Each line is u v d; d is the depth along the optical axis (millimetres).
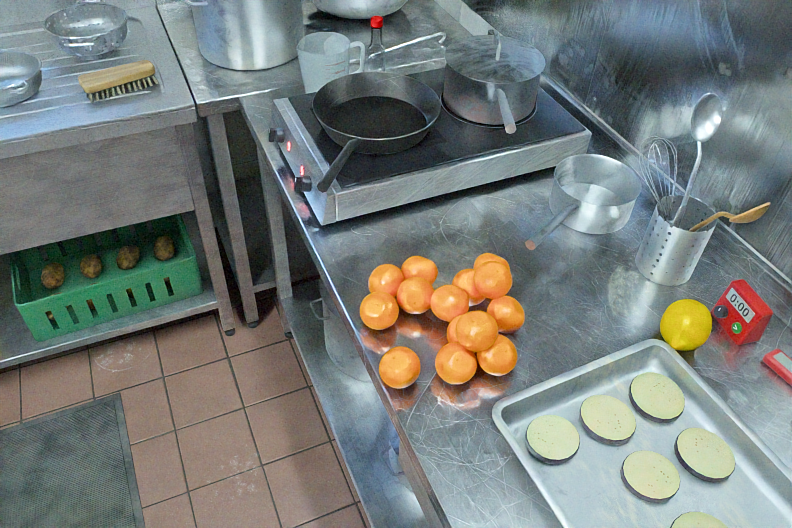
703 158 1205
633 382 1002
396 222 1276
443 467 910
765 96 1054
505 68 1319
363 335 1073
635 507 875
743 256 1161
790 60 999
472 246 1233
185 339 2169
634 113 1342
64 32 1820
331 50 1650
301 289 2069
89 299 1973
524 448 933
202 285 2060
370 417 1746
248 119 1529
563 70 1521
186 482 1814
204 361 2107
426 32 1867
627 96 1348
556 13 1491
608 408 967
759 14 1027
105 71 1578
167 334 2182
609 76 1382
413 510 1567
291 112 1395
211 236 1870
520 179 1386
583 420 951
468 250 1225
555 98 1554
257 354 2134
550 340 1077
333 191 1208
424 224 1274
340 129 1335
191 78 1646
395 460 1581
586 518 863
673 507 877
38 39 1787
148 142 1606
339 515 1759
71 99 1575
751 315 1047
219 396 2014
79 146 1543
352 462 1651
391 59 1746
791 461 932
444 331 1084
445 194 1343
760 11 1024
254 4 1565
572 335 1086
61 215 1642
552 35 1525
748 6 1041
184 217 2329
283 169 1387
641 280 1182
